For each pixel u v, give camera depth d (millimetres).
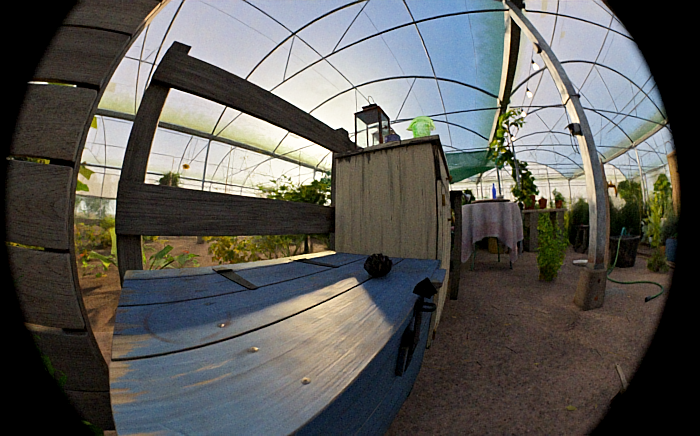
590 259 462
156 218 307
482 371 409
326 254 675
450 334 728
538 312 634
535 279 1124
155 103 288
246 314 190
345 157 807
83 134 109
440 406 315
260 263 475
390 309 223
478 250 3162
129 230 248
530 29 539
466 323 795
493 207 1663
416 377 444
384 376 183
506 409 193
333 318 202
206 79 382
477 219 1778
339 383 96
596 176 434
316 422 64
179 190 358
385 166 702
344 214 790
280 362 115
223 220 460
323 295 278
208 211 424
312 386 92
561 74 492
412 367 344
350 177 786
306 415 65
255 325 169
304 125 730
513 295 970
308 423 60
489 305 934
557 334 378
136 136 262
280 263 494
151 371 55
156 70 250
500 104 2292
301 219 709
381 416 192
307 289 303
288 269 434
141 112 260
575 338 270
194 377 71
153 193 302
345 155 794
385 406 202
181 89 334
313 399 79
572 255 1412
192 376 71
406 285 317
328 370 111
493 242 2639
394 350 207
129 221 249
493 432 137
